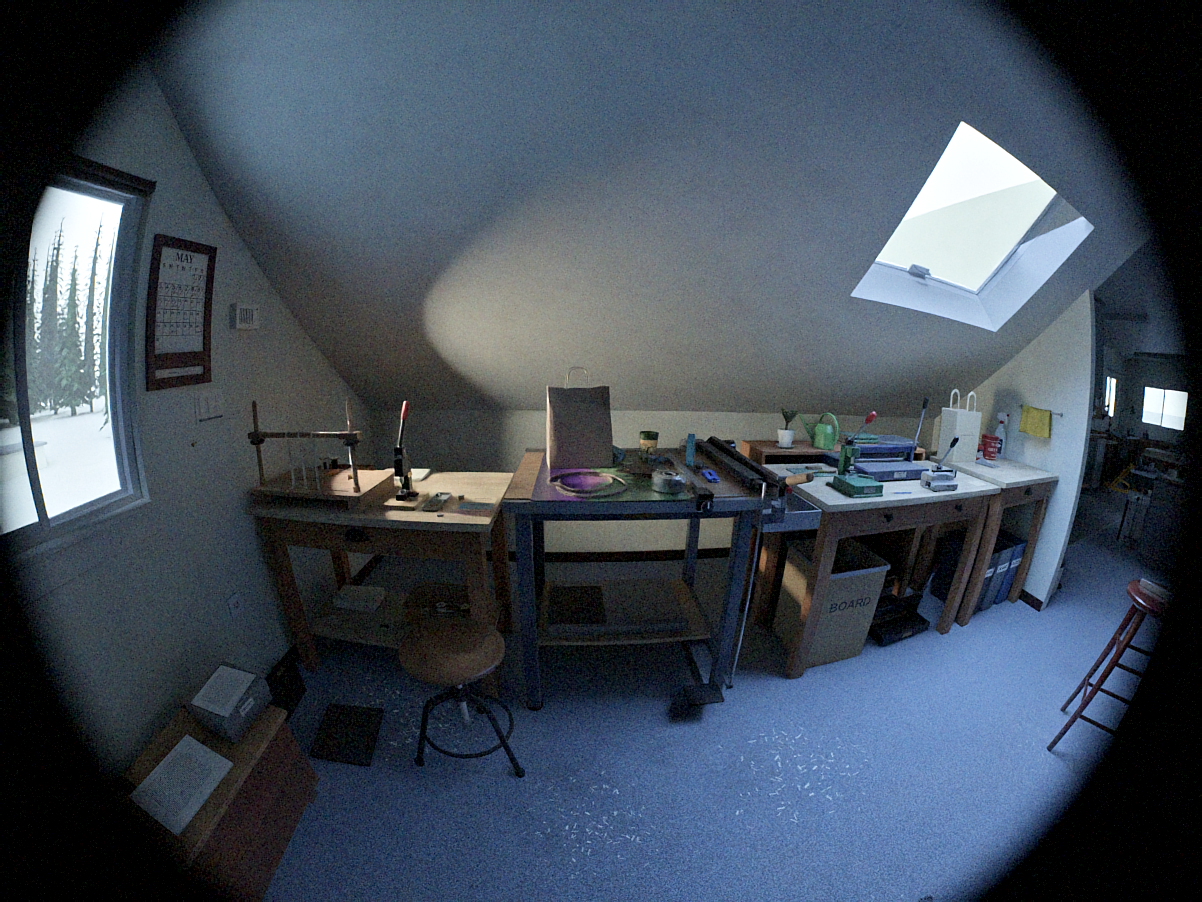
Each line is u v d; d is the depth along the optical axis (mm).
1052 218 1017
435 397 2387
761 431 2667
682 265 1498
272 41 514
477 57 749
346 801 843
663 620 1600
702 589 2390
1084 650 958
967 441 1838
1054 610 1392
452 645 1117
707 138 1000
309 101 742
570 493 1263
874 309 1648
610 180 1156
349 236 1260
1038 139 599
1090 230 795
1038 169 703
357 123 863
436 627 1194
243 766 565
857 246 1322
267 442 1465
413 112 874
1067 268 1051
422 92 820
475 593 1381
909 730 1072
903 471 1593
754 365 2130
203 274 960
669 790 1048
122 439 703
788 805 906
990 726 892
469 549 1351
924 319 1664
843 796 878
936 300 1662
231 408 1221
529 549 1312
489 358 2048
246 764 576
